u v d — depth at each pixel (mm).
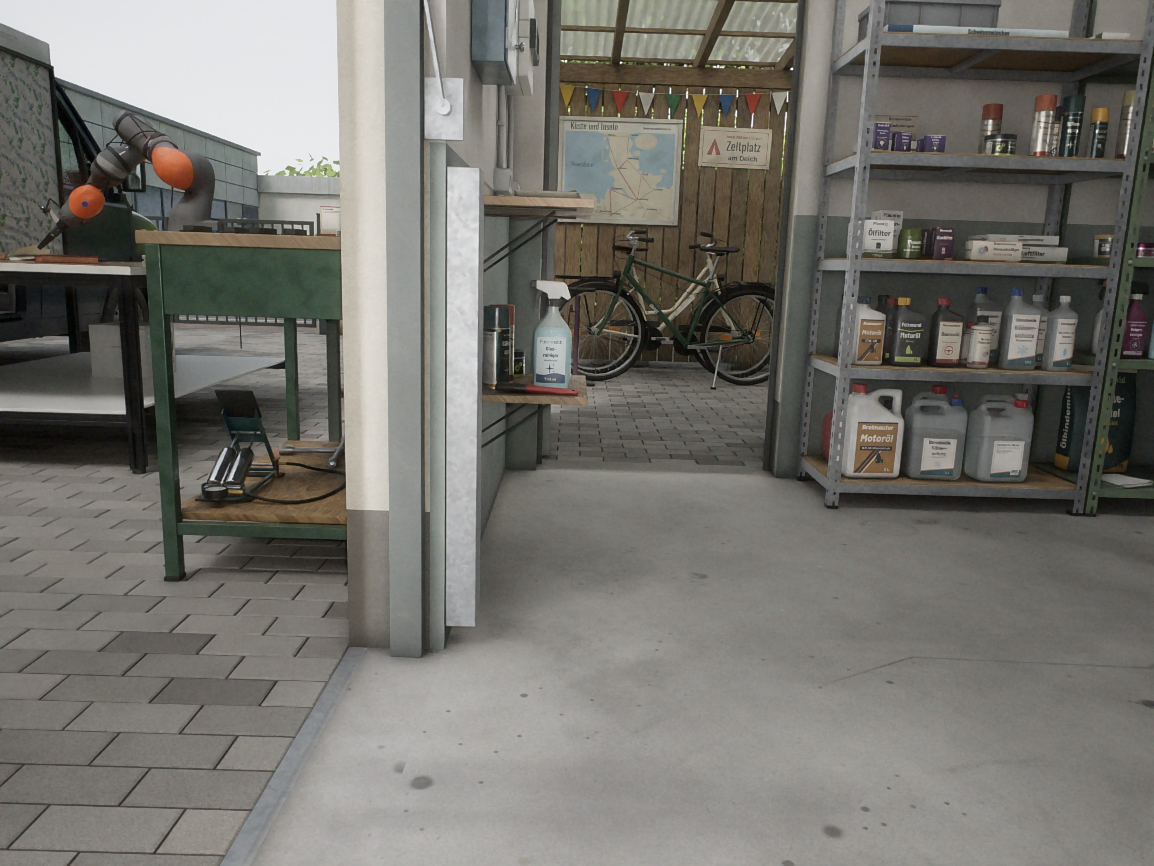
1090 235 3254
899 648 1887
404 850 1187
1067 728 1570
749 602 2123
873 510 3000
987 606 2147
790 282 3295
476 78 2064
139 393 3141
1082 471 2979
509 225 3246
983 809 1321
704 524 2768
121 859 1153
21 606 1961
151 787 1311
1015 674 1780
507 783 1348
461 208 1640
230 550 2380
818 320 3315
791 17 6059
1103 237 3080
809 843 1229
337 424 3161
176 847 1180
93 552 2331
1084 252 3266
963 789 1371
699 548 2526
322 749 1426
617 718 1554
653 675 1724
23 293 4931
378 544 1765
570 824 1254
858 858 1201
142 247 6234
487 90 2320
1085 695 1698
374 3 1566
